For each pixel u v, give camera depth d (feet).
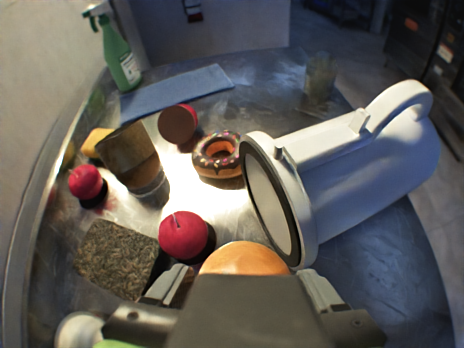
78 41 1.637
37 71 1.132
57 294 0.895
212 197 1.154
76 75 1.653
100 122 1.676
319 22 10.010
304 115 1.441
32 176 1.103
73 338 0.710
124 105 1.733
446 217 3.487
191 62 2.067
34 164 1.130
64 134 1.484
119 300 0.883
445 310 0.640
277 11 6.472
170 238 0.837
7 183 0.879
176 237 0.835
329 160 0.618
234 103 1.581
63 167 1.216
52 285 0.905
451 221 3.413
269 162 0.594
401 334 0.651
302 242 0.559
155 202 1.171
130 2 5.447
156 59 7.473
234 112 1.521
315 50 7.803
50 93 1.306
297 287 0.170
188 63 2.061
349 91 6.062
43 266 0.883
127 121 1.593
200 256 0.970
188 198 1.165
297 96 1.568
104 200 1.212
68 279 0.945
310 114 1.442
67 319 0.669
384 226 0.950
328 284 0.326
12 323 0.636
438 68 4.221
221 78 1.776
